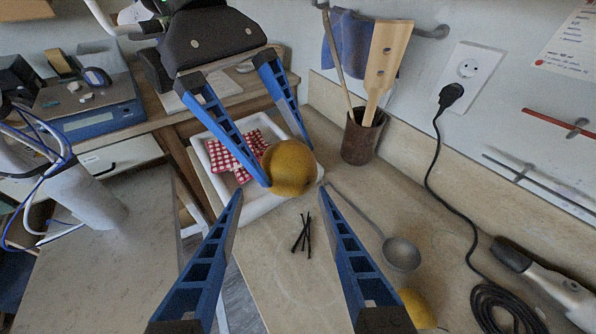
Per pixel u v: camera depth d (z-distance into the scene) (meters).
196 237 1.353
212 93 0.177
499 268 0.478
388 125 0.656
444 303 0.431
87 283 0.549
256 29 0.207
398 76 0.573
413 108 0.577
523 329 0.401
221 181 0.591
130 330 0.481
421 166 0.617
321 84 0.849
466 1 0.401
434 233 0.537
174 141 0.829
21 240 0.806
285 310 0.424
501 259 0.469
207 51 0.173
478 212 0.533
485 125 0.456
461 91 0.437
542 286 0.418
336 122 0.869
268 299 0.437
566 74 0.336
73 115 0.659
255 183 0.612
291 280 0.462
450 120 0.511
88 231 0.651
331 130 0.842
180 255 0.626
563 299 0.396
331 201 0.170
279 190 0.210
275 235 0.535
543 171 0.408
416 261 0.464
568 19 0.314
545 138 0.387
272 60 0.223
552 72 0.349
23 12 0.714
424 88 0.531
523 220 0.459
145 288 0.541
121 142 0.704
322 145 0.778
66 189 0.521
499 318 0.413
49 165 0.472
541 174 0.412
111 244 0.622
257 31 0.207
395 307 0.095
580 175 0.370
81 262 0.586
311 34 0.796
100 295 0.530
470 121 0.476
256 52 0.216
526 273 0.438
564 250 0.421
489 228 0.527
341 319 0.413
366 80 0.451
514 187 0.448
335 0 0.645
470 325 0.406
